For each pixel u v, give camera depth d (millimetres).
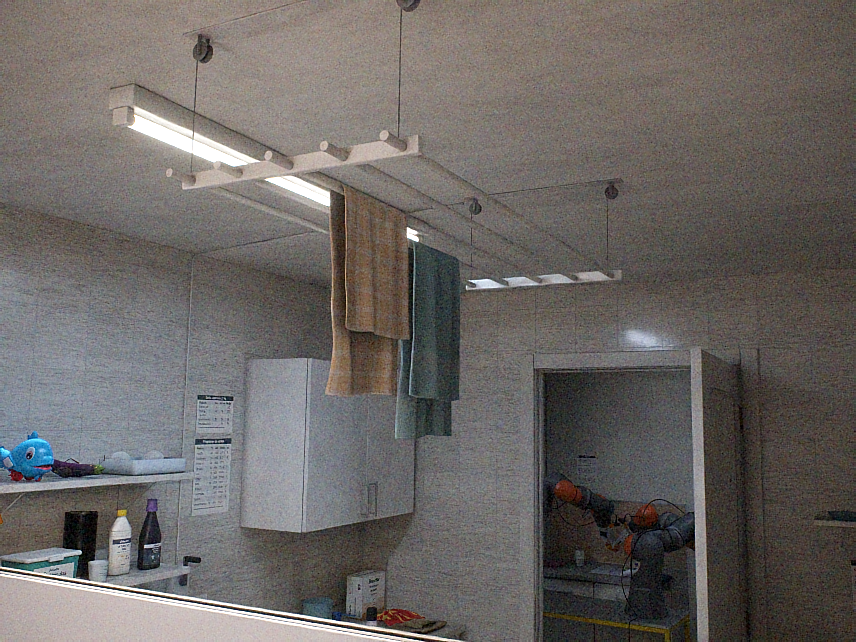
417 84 1570
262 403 3403
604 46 1399
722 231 2719
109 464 2663
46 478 2453
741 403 3436
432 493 4065
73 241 2724
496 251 3098
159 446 3018
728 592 2950
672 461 5465
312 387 3312
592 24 1322
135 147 1966
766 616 3284
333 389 1338
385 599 4117
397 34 1368
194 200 2439
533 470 3821
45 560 2343
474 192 1358
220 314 3342
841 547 3198
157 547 2756
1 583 936
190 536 3136
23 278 2553
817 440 3288
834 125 1747
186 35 1375
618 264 3311
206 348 3260
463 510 3976
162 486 3022
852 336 3273
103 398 2803
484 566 3890
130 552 2668
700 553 2578
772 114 1691
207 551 3214
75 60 1489
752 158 1972
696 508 2600
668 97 1612
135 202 2473
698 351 2656
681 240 2861
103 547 2775
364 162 1189
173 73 1538
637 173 2105
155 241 3021
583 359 3770
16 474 2322
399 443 3919
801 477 3298
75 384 2705
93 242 2796
